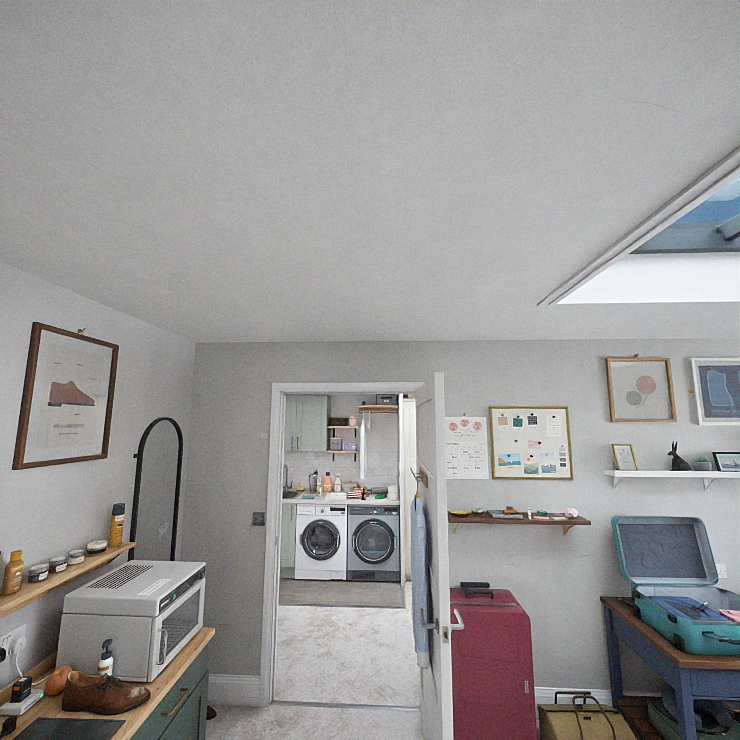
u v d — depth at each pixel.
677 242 1.673
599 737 1.852
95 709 1.243
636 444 2.403
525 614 1.985
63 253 1.251
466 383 2.519
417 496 1.900
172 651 1.508
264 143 0.753
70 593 1.456
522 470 2.405
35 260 1.306
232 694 2.297
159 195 0.927
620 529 2.226
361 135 0.731
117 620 1.414
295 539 4.183
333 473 4.813
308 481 4.815
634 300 1.686
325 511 4.175
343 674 2.576
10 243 1.181
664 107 0.663
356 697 2.362
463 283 1.509
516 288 1.564
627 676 2.213
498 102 0.654
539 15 0.514
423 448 2.059
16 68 0.594
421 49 0.562
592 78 0.608
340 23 0.525
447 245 1.185
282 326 2.203
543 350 2.524
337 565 4.088
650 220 1.010
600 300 1.694
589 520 2.351
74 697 1.259
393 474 4.771
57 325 1.541
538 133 0.724
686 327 2.194
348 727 2.130
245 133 0.727
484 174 0.845
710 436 2.386
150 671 1.380
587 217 1.020
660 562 2.164
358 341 2.602
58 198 0.941
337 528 4.152
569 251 1.224
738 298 1.662
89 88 0.629
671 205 0.940
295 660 2.726
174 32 0.538
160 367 2.244
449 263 1.319
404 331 2.314
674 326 2.172
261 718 2.192
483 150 0.770
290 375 2.593
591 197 0.930
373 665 2.673
